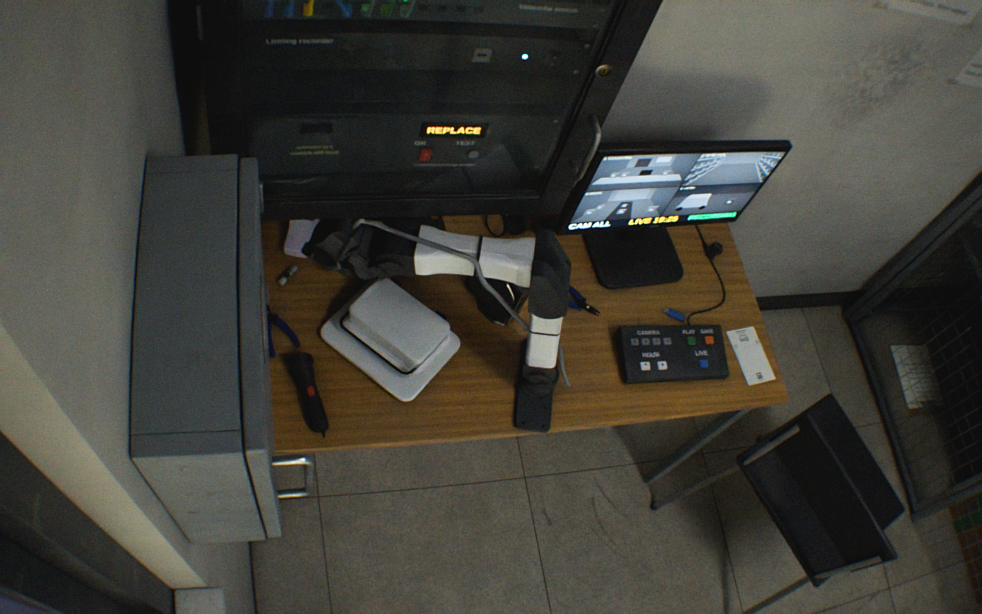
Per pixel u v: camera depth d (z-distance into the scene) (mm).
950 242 2544
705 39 1485
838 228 2296
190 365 608
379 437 1460
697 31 1462
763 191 2033
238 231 685
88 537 570
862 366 2731
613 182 1503
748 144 1506
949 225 2261
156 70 756
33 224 353
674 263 1804
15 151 322
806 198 2102
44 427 408
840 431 2028
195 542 839
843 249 2433
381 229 1250
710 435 1943
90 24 459
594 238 1791
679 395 1643
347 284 1612
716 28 1460
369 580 2008
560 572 2128
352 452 2184
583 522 2219
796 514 1872
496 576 2086
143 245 652
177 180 693
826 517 1672
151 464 577
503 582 2081
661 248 1819
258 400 609
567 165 1151
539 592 2086
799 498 1897
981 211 2256
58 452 446
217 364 614
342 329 1508
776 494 1890
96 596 668
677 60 1531
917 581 2318
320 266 1620
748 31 1478
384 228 1197
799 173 1980
